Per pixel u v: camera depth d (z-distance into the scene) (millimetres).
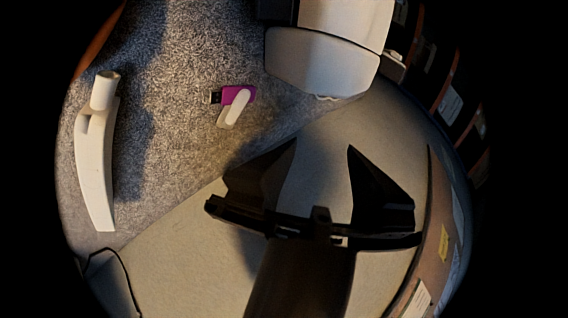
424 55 313
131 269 98
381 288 114
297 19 62
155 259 128
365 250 60
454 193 188
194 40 59
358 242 68
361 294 117
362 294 117
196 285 123
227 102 115
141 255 123
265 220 85
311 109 243
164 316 70
